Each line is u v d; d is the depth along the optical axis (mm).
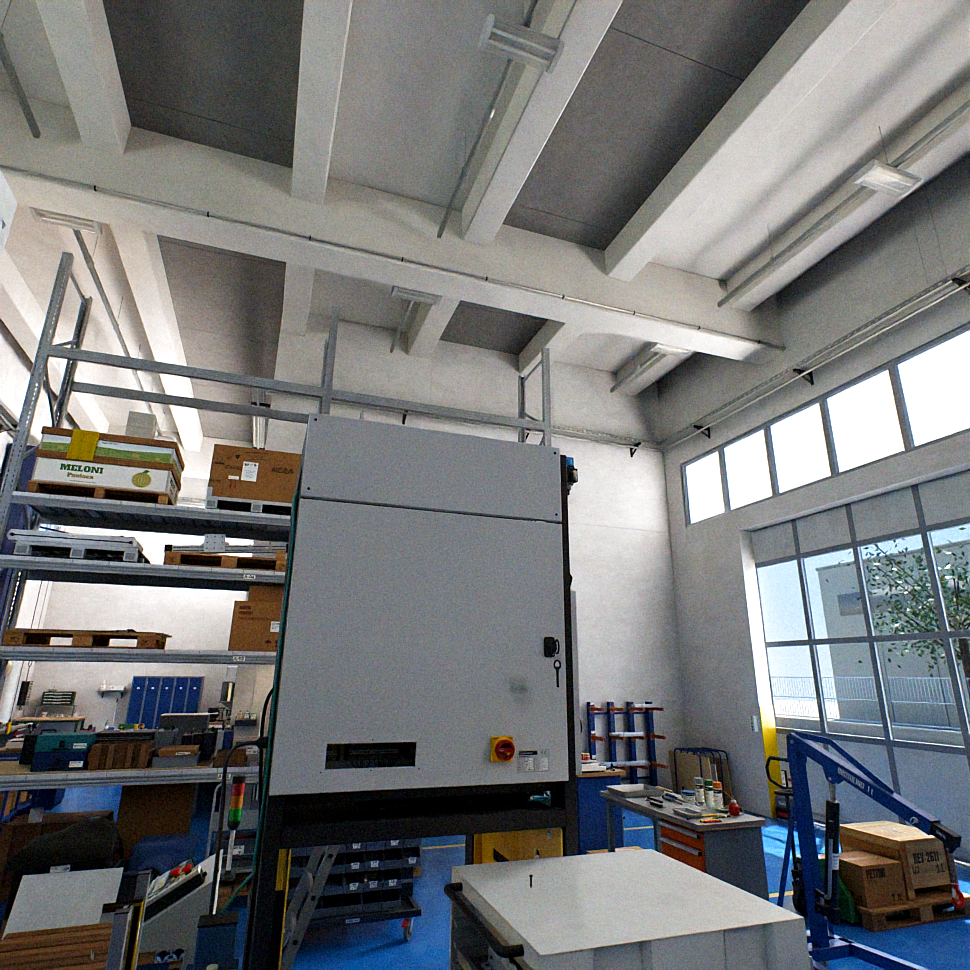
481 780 1676
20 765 5594
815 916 4047
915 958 4368
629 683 10498
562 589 1920
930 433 7281
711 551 10509
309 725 1570
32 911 4483
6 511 5659
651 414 12322
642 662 10695
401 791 1682
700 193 7133
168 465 6276
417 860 4767
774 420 9515
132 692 14155
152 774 5473
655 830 5608
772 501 9337
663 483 11940
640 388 11975
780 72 5764
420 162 7309
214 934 1663
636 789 5634
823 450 8699
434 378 10869
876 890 4974
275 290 9733
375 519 1779
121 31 5817
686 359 11773
